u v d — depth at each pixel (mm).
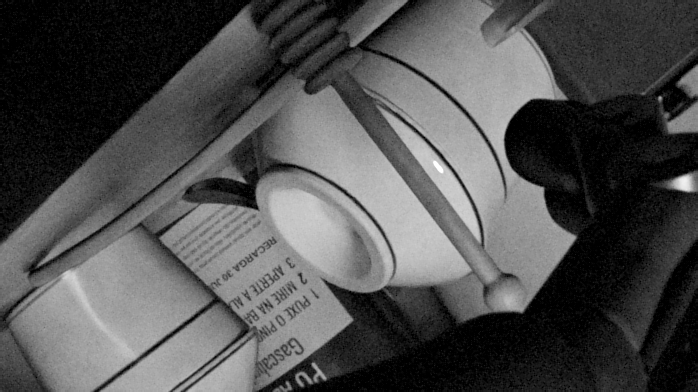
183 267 661
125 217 532
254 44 428
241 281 1124
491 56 526
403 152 390
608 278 157
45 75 399
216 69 420
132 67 382
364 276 527
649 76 734
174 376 617
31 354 641
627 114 201
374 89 502
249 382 651
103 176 459
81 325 624
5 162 419
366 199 500
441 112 503
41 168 412
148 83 381
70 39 390
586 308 151
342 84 392
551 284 156
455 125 504
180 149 542
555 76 733
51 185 413
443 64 516
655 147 183
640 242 164
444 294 890
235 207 1131
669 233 166
